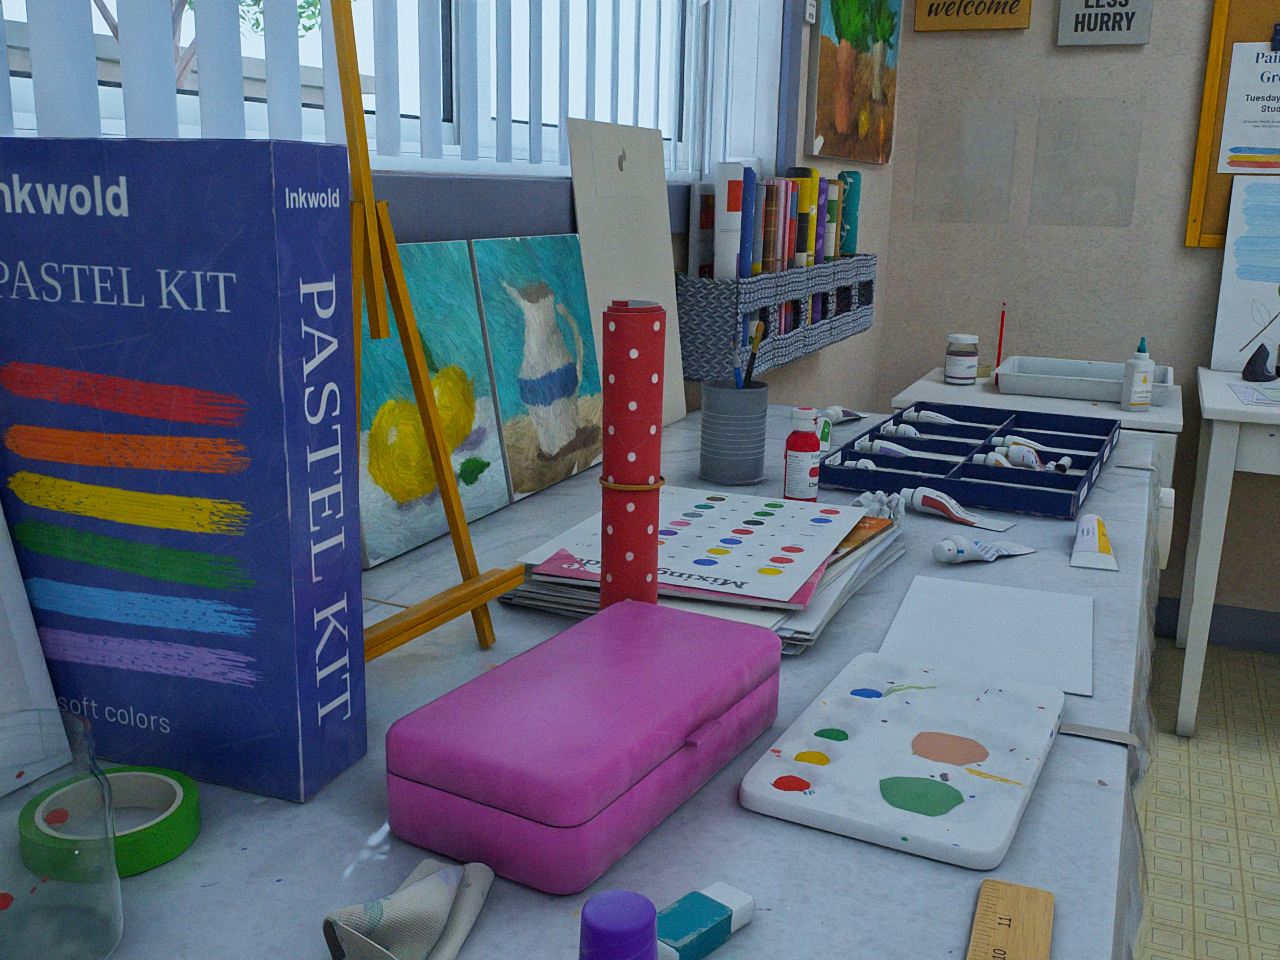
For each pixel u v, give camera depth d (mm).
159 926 521
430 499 1086
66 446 628
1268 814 2152
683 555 954
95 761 667
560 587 906
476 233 1215
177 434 602
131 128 881
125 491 621
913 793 637
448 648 840
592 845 547
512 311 1241
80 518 636
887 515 1119
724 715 657
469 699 615
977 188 2980
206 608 619
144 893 545
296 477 591
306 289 583
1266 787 2251
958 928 532
